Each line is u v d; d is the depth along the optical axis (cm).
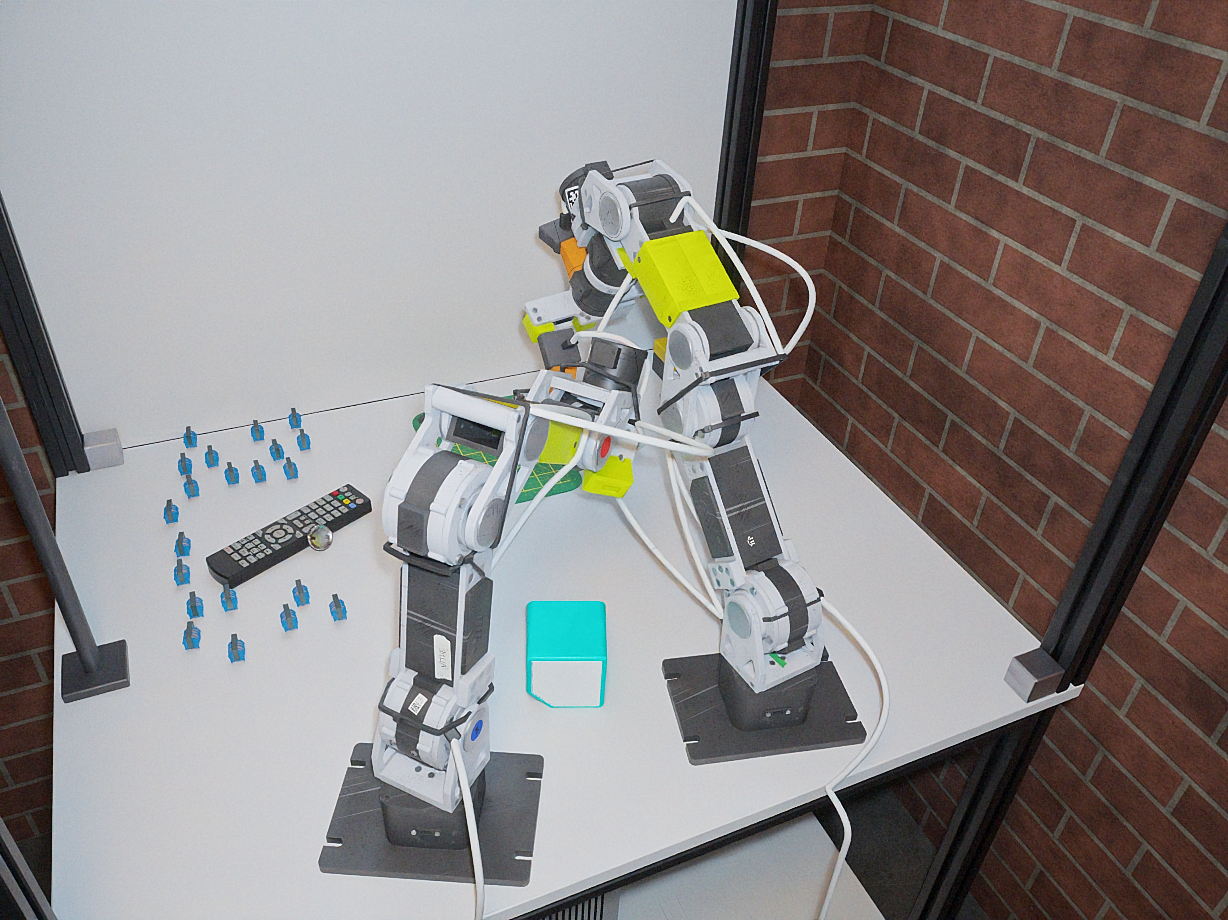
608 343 92.9
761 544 92.0
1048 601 145.3
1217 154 107.8
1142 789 136.3
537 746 94.3
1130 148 117.4
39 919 63.0
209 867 82.9
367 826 85.6
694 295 87.6
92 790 88.4
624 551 117.5
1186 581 122.8
